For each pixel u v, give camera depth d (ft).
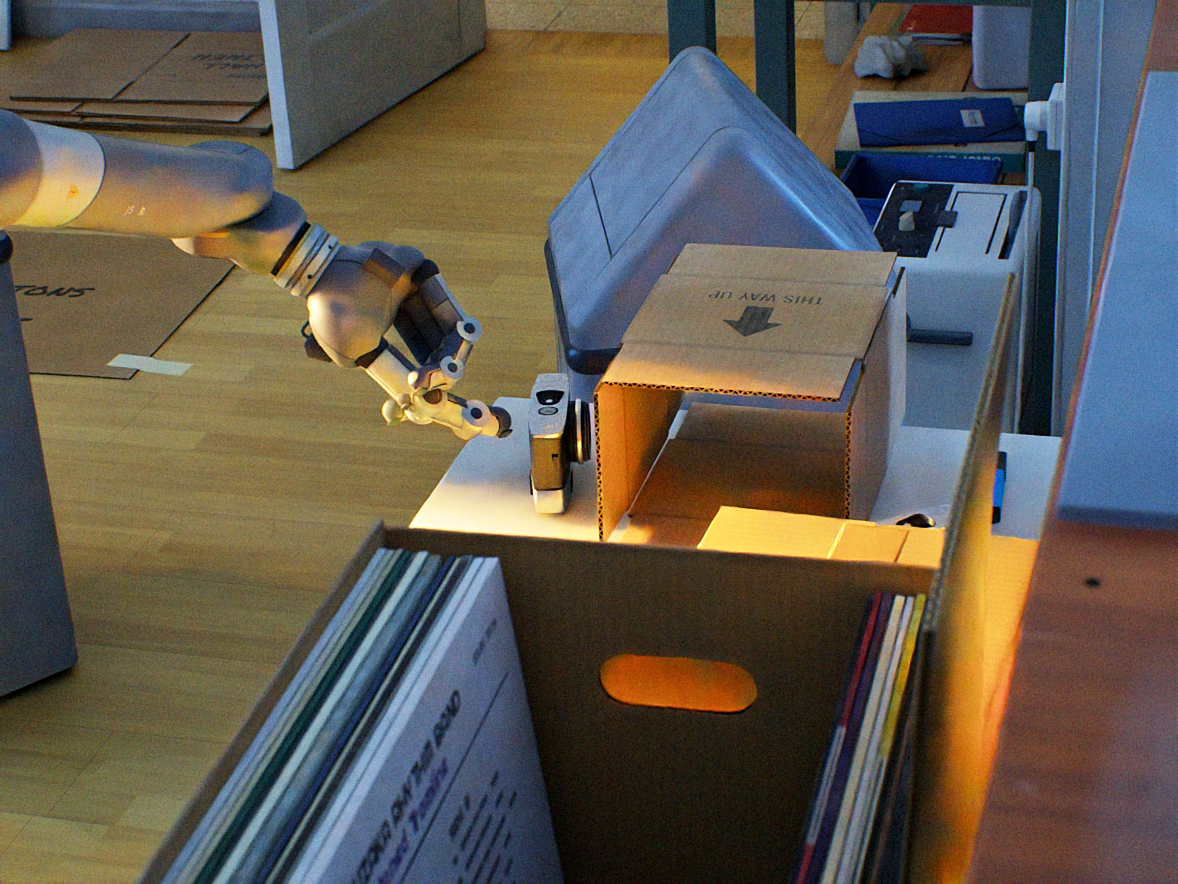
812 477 6.687
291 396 13.118
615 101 17.288
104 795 9.791
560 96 17.457
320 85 16.422
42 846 9.498
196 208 6.232
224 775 3.659
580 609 4.297
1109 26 9.171
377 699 3.866
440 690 3.933
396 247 6.547
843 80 15.366
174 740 10.127
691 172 8.269
